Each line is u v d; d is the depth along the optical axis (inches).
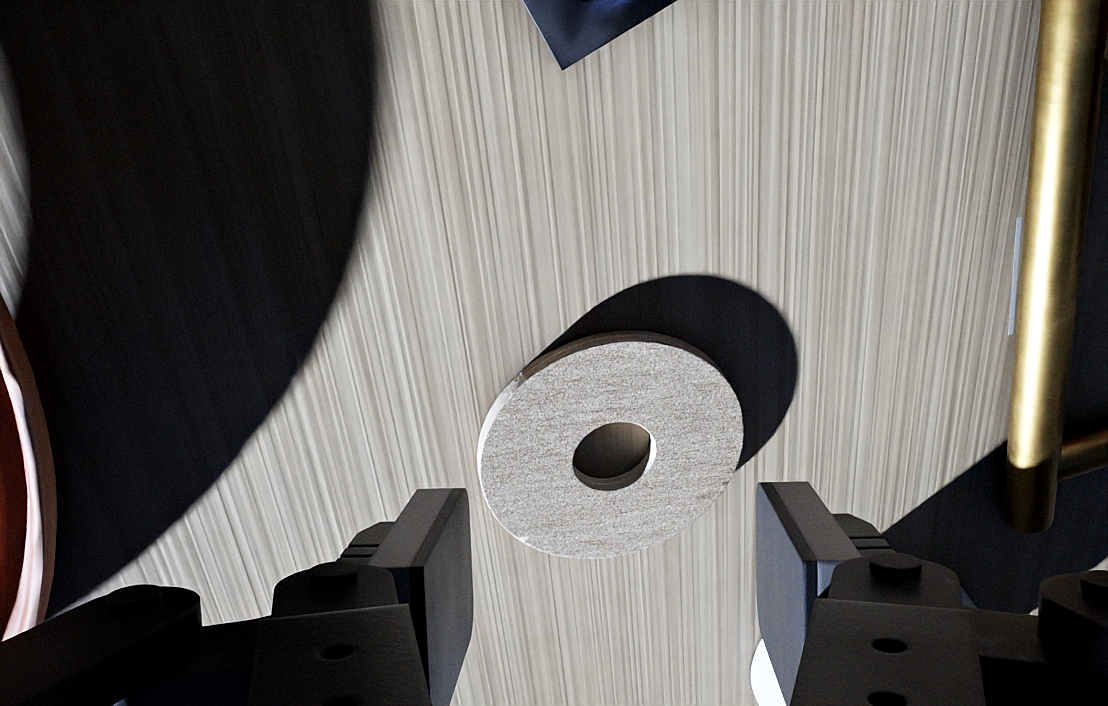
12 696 3.38
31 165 6.59
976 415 9.31
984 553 10.28
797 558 4.65
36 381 7.35
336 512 8.46
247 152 6.81
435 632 4.87
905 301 8.50
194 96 6.56
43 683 3.47
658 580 9.59
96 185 6.73
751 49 7.13
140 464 7.87
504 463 8.33
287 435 7.99
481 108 6.97
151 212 6.89
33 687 3.44
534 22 6.67
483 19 6.67
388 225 7.27
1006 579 10.56
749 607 10.02
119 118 6.54
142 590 4.14
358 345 7.71
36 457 6.72
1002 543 10.26
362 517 8.54
